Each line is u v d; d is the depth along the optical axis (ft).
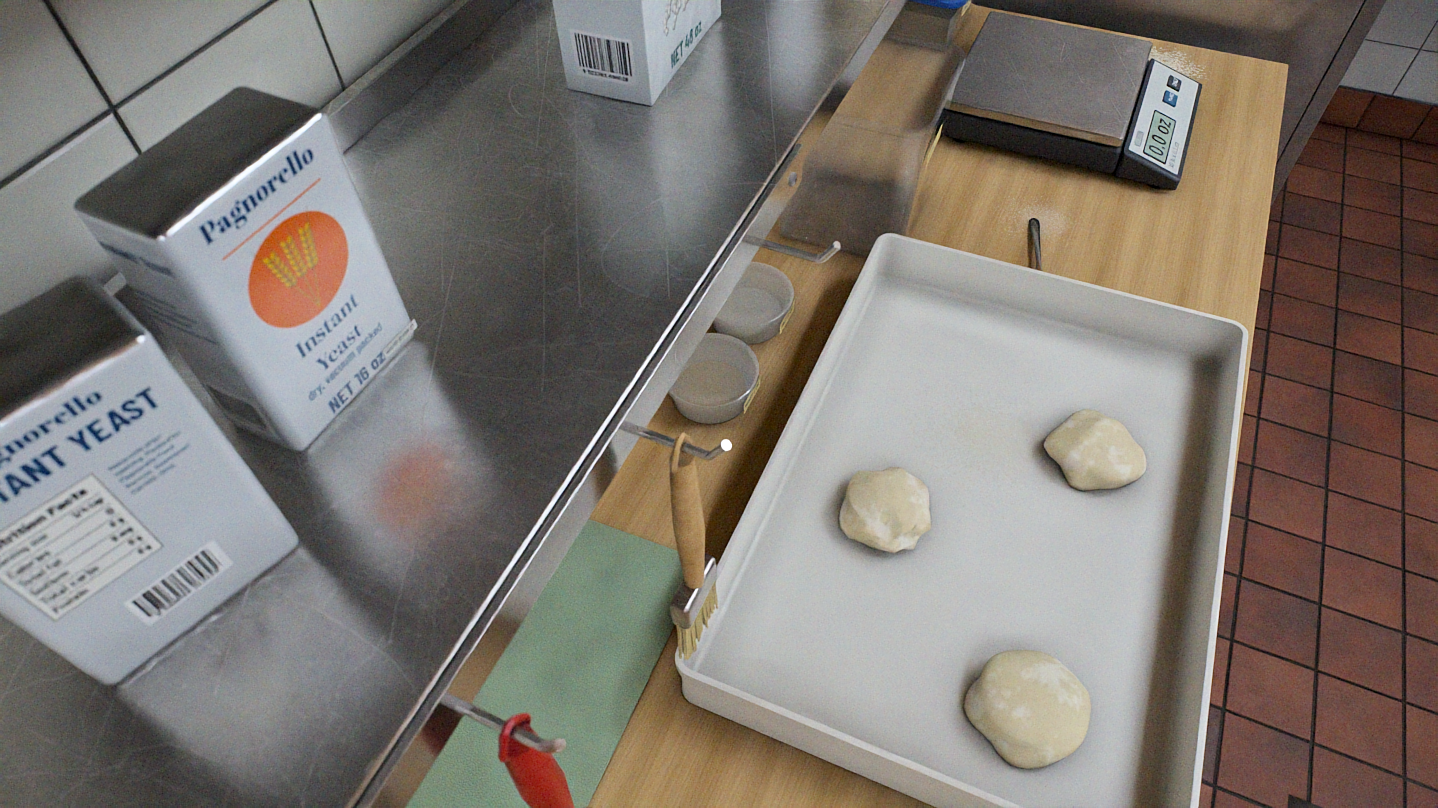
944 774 2.790
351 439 1.582
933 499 3.409
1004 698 2.792
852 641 3.067
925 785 2.655
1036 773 2.784
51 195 1.587
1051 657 2.910
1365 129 9.642
